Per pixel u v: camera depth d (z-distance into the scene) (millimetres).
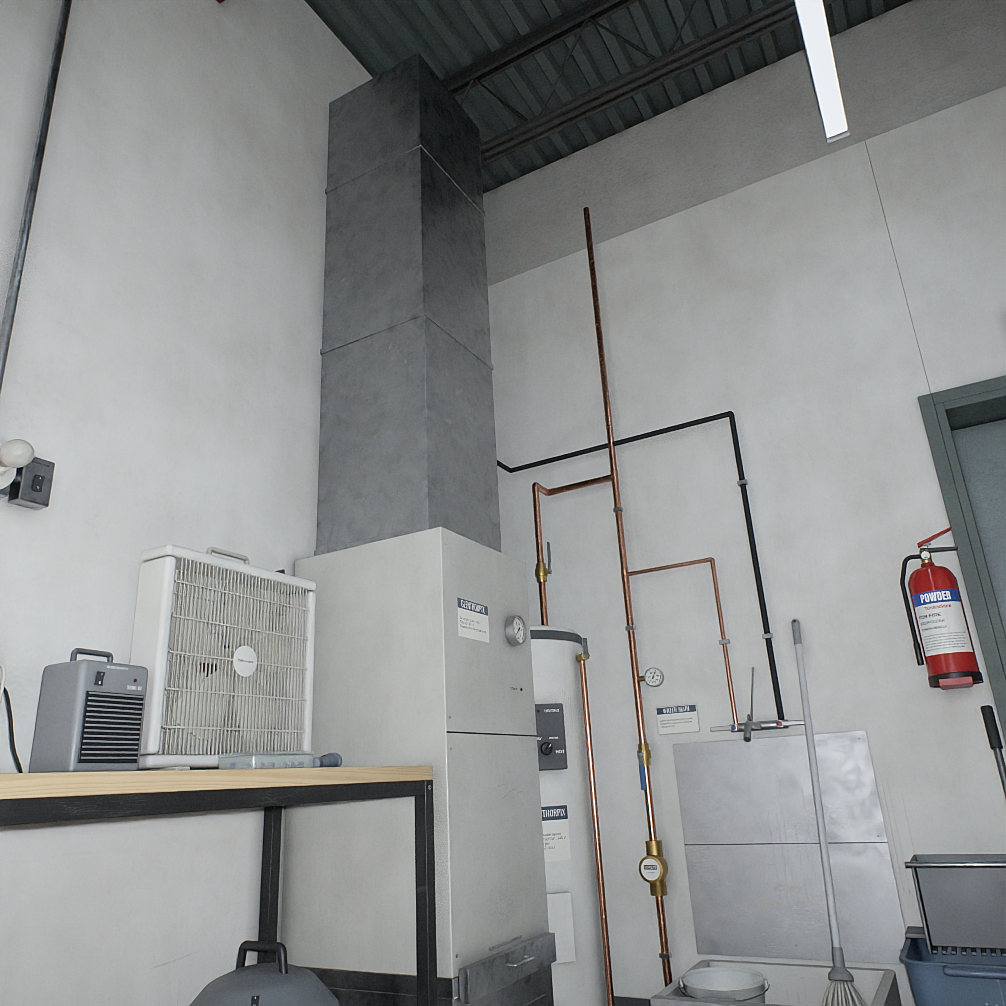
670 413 3344
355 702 2226
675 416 3328
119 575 1955
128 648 1934
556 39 3438
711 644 2997
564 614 3338
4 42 1985
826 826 2642
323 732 2254
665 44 3583
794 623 2844
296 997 1686
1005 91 3006
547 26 3419
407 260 2666
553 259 4002
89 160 2138
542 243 4067
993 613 2561
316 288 2911
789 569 2929
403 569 2268
